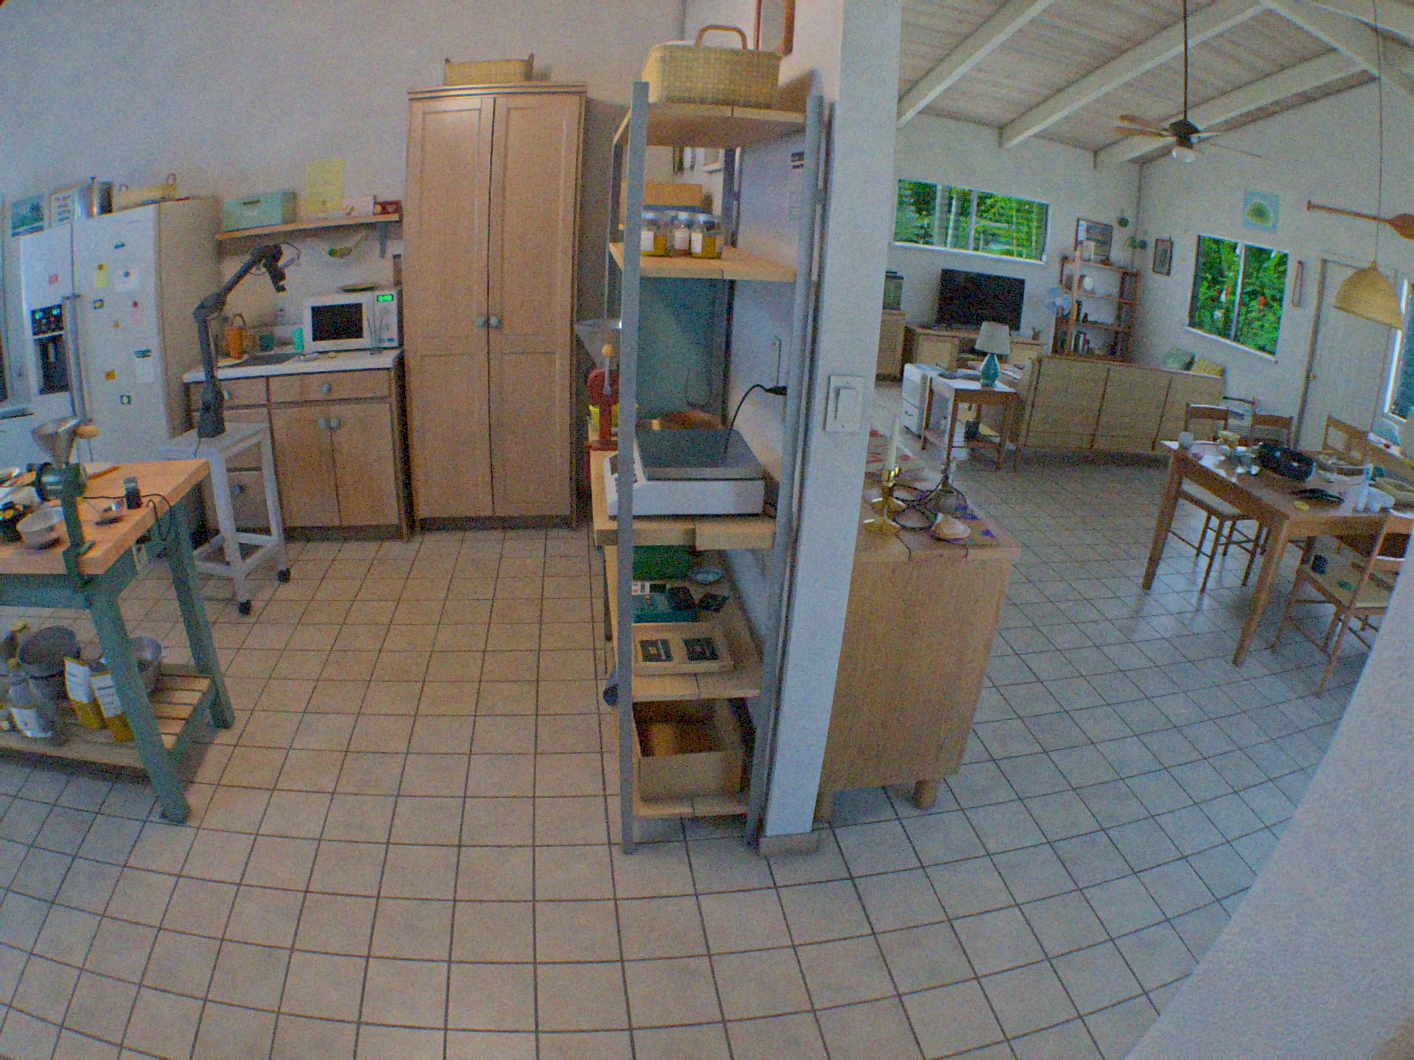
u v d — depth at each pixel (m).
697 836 2.083
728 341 2.439
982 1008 1.535
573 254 3.367
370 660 2.742
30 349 2.695
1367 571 2.434
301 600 3.097
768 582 1.983
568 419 3.651
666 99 1.430
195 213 3.054
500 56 3.327
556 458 3.724
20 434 3.043
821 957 1.702
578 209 3.287
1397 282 4.222
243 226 3.207
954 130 6.981
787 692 1.832
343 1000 1.426
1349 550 4.337
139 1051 1.101
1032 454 5.685
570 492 3.799
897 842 2.081
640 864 1.970
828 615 1.765
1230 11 3.589
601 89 3.492
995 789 2.288
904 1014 1.535
